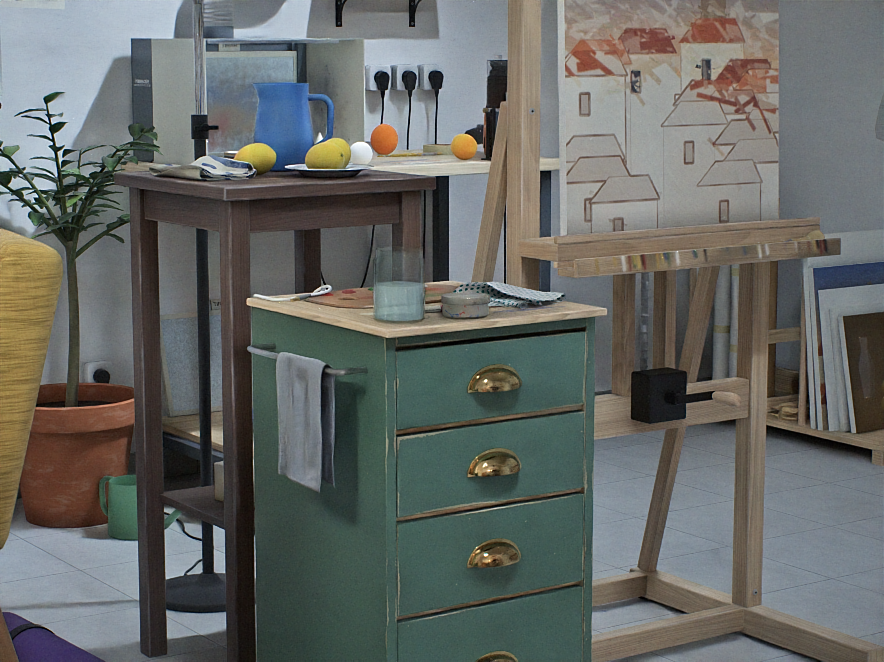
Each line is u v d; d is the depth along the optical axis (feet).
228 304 10.979
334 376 9.782
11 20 15.917
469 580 10.073
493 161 11.446
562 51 11.028
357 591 10.022
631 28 11.266
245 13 17.108
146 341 11.965
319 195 11.122
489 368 9.967
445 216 18.171
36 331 9.528
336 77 16.512
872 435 18.068
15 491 9.621
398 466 9.734
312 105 16.874
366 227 18.086
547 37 18.986
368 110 17.941
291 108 11.873
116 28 16.443
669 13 11.415
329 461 9.883
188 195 11.137
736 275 19.263
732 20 11.695
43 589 13.769
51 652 11.268
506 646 10.264
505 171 11.410
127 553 14.719
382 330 9.565
